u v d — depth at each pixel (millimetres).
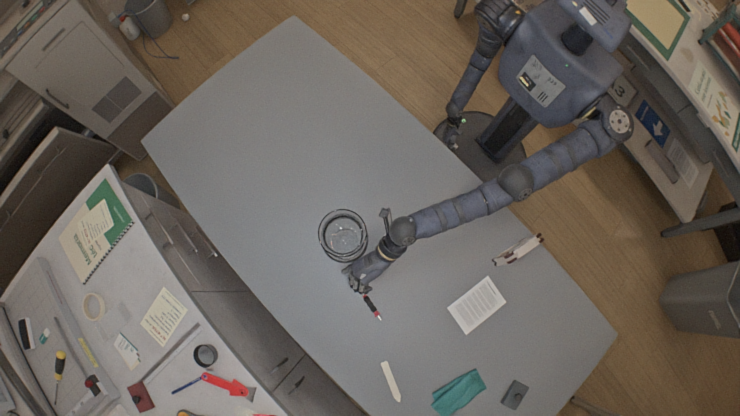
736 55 1061
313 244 1133
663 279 1825
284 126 1221
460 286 1107
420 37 2165
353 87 1257
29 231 1326
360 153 1201
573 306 1090
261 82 1261
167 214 1379
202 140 1209
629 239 1885
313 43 1301
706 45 1207
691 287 1540
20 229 1228
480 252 1132
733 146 1074
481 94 2076
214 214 1150
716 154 1192
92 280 930
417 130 1222
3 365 704
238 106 1239
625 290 1814
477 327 1078
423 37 2166
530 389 1029
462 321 1082
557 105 887
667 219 1916
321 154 1199
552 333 1071
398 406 1021
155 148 1203
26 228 1278
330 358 1055
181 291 933
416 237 847
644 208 1931
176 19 2216
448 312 1089
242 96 1248
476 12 875
